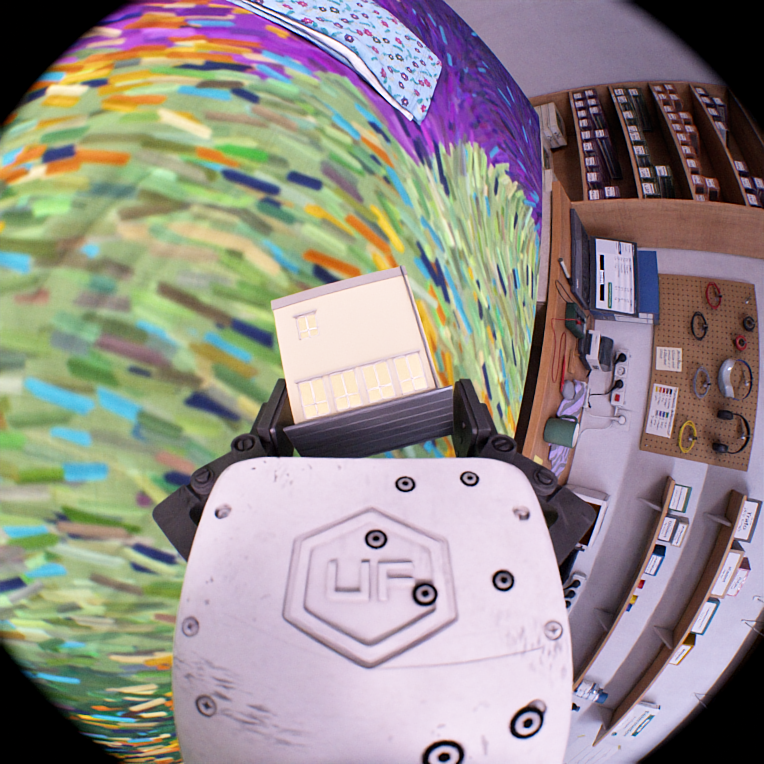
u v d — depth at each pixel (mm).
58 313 109
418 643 52
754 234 543
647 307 973
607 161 1089
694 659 523
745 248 649
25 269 88
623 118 868
